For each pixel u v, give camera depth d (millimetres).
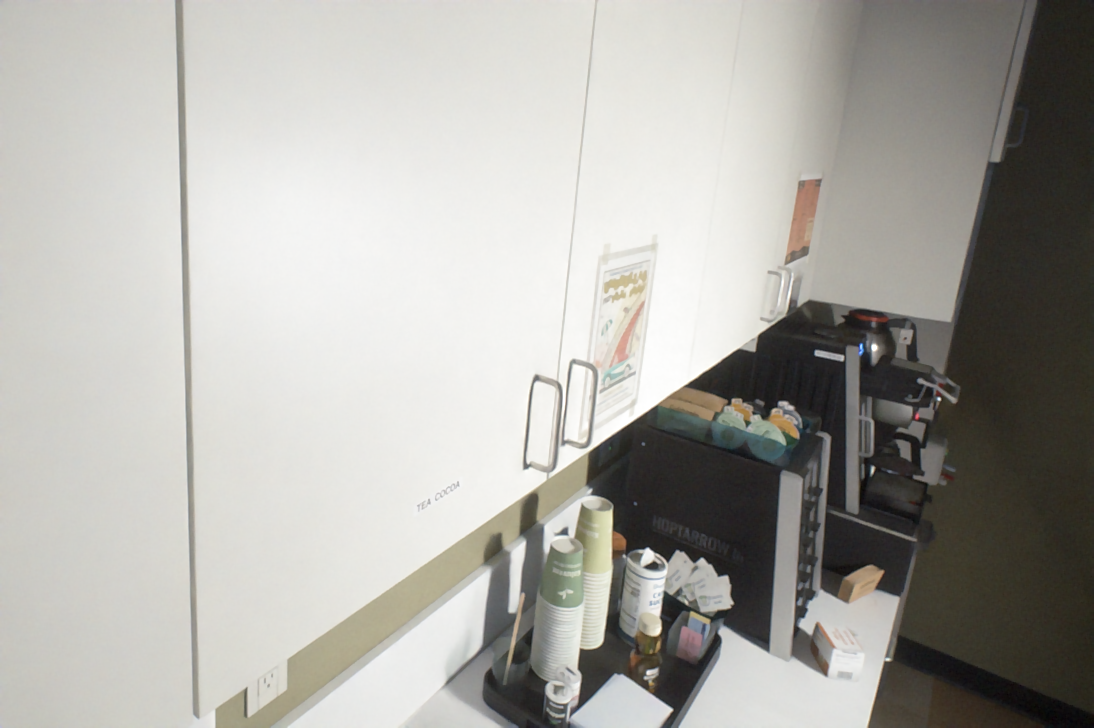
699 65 959
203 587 456
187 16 375
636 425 1598
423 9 515
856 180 1785
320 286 486
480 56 578
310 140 455
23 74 319
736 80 1091
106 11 342
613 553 1498
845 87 1745
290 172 448
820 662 1414
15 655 367
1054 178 2252
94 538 389
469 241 615
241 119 412
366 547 582
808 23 1359
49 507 366
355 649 1122
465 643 1361
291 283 466
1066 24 2185
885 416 1886
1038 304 2319
